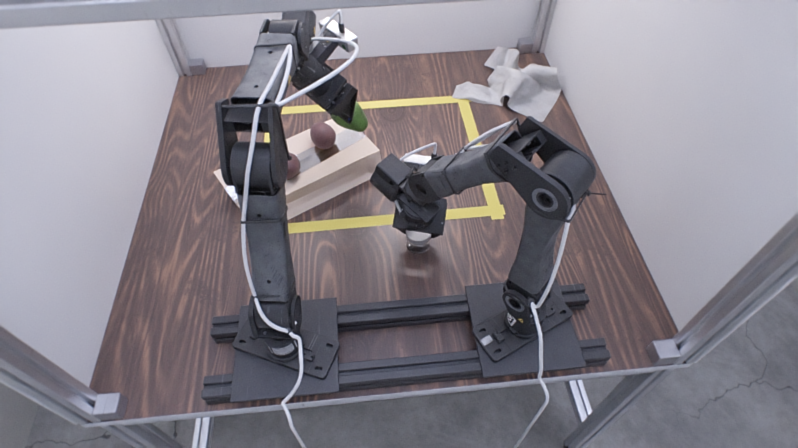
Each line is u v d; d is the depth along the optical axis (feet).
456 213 3.858
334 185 3.941
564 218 2.131
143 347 3.197
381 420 5.283
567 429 5.208
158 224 3.819
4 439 4.875
